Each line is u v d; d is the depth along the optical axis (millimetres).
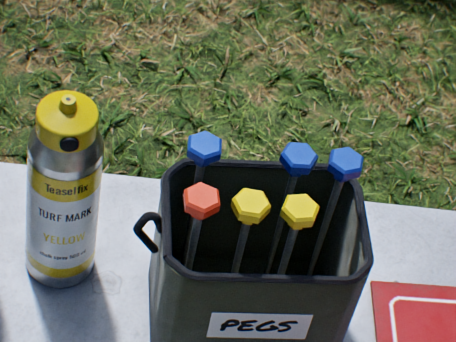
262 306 1053
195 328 1074
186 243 1139
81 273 1161
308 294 1044
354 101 2437
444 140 2403
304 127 2372
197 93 2389
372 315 1200
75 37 2440
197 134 1039
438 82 2507
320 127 2378
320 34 2550
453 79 2519
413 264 1248
